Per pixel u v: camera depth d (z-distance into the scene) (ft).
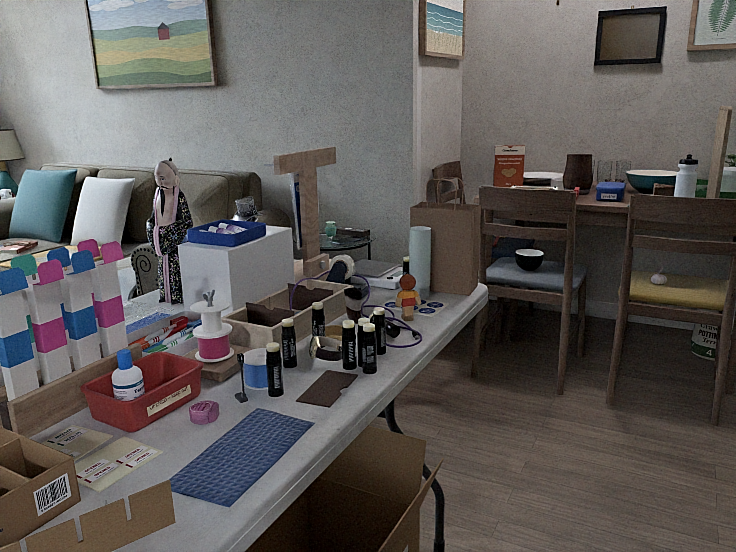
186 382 3.142
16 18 12.797
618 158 10.266
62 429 2.964
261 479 2.549
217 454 2.716
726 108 7.573
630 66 9.827
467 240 4.667
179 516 2.334
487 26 10.673
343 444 2.962
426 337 3.991
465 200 11.696
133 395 2.980
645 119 9.928
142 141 12.076
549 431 7.412
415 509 4.466
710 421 7.564
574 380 8.697
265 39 10.192
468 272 4.734
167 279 4.687
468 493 6.298
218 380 3.396
